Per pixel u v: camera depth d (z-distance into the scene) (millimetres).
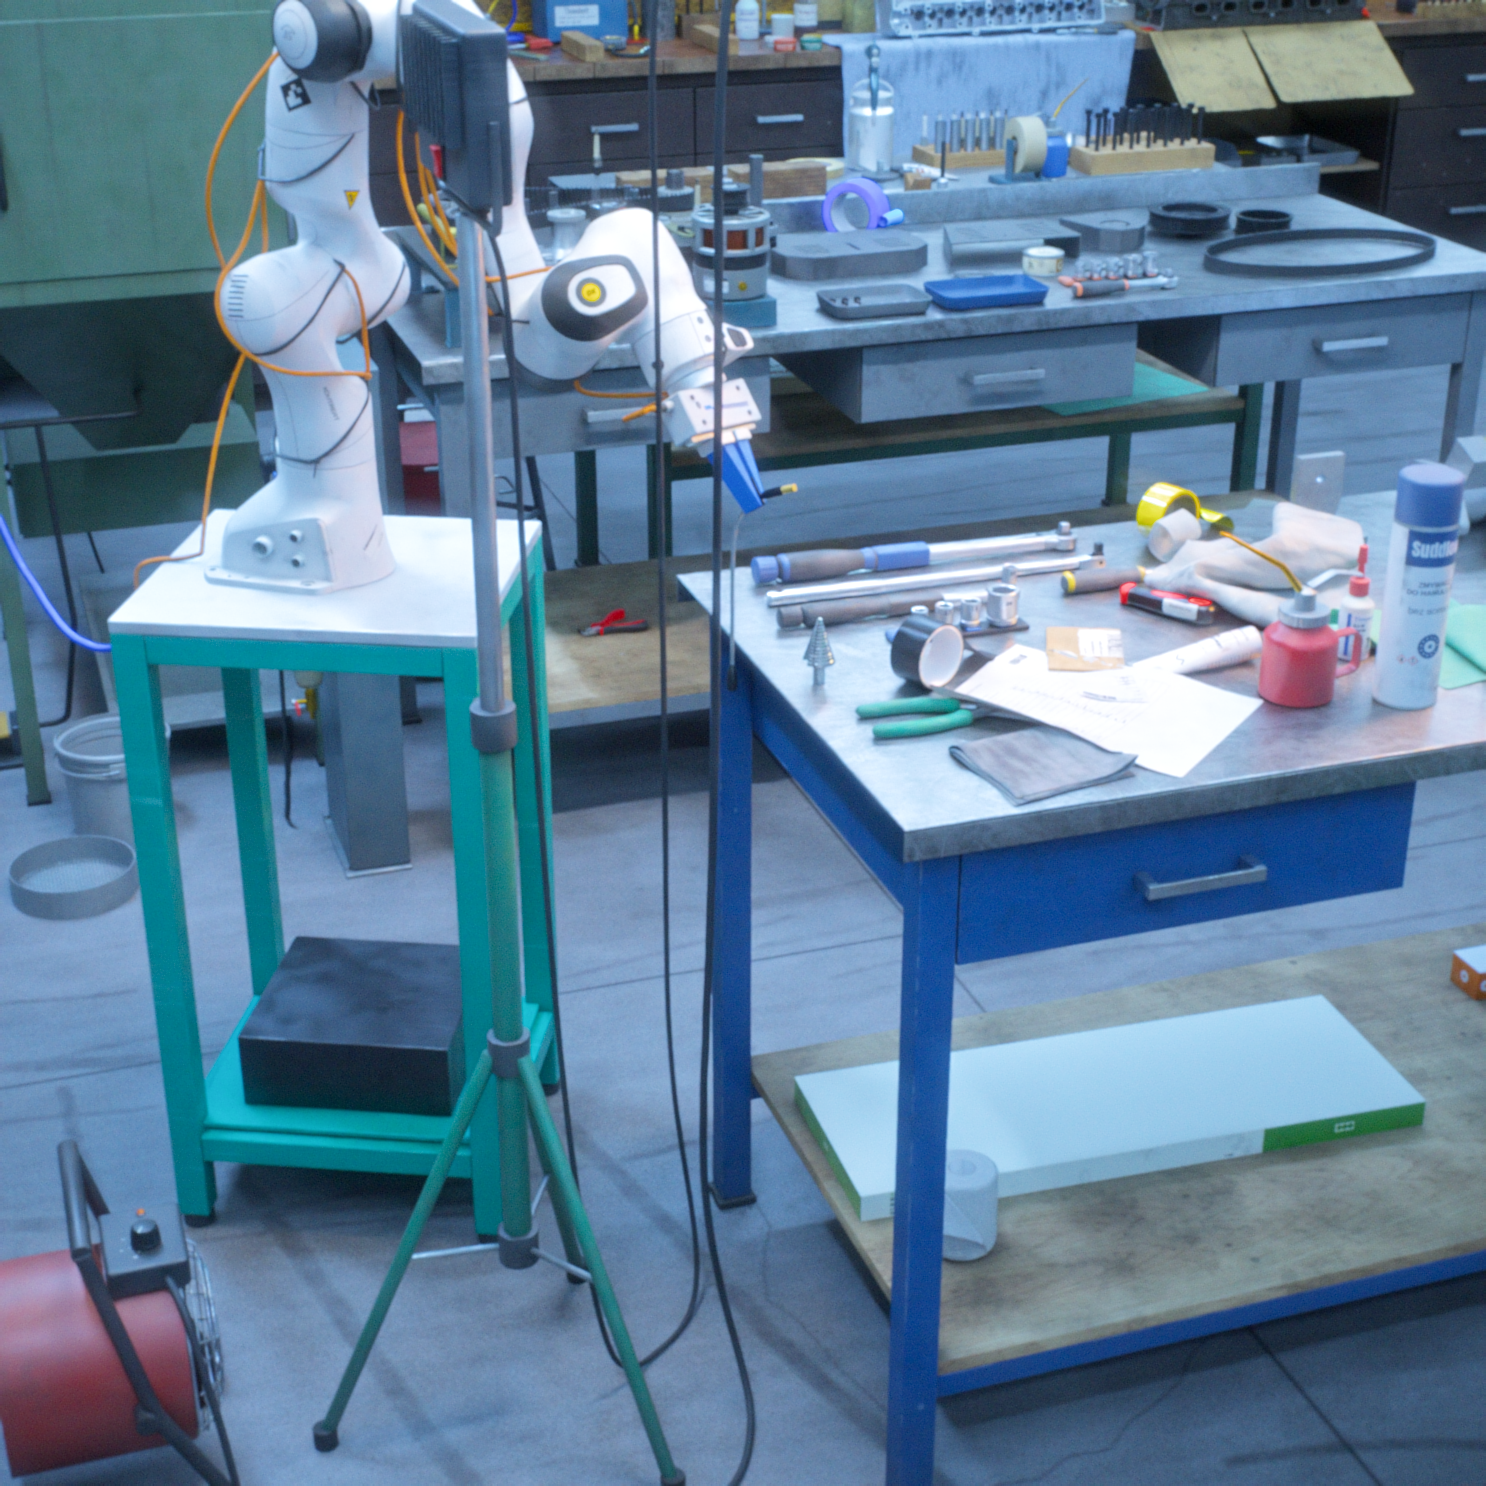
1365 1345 2791
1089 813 2198
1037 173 4818
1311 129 7437
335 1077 2957
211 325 3962
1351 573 2381
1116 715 2364
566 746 4346
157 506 4548
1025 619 2613
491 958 2451
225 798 4145
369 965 3110
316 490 2715
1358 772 2284
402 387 4737
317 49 2396
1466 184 7191
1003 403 3926
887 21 6440
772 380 4942
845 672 2474
